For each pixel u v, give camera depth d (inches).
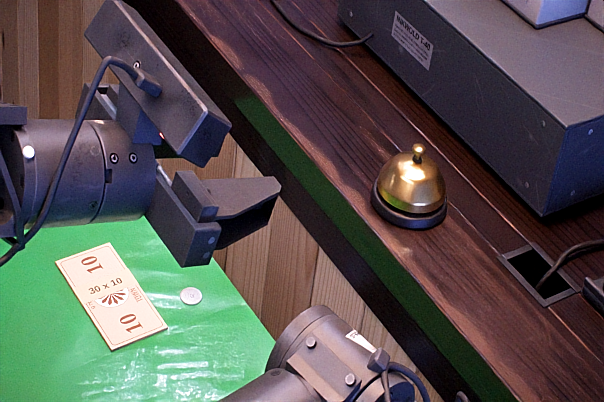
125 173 27.28
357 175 48.35
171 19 57.69
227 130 26.36
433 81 51.70
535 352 41.96
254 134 54.48
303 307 55.12
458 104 50.51
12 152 25.87
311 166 48.88
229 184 29.08
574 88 47.20
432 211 46.43
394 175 46.01
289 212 54.30
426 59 51.77
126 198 27.49
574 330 43.13
